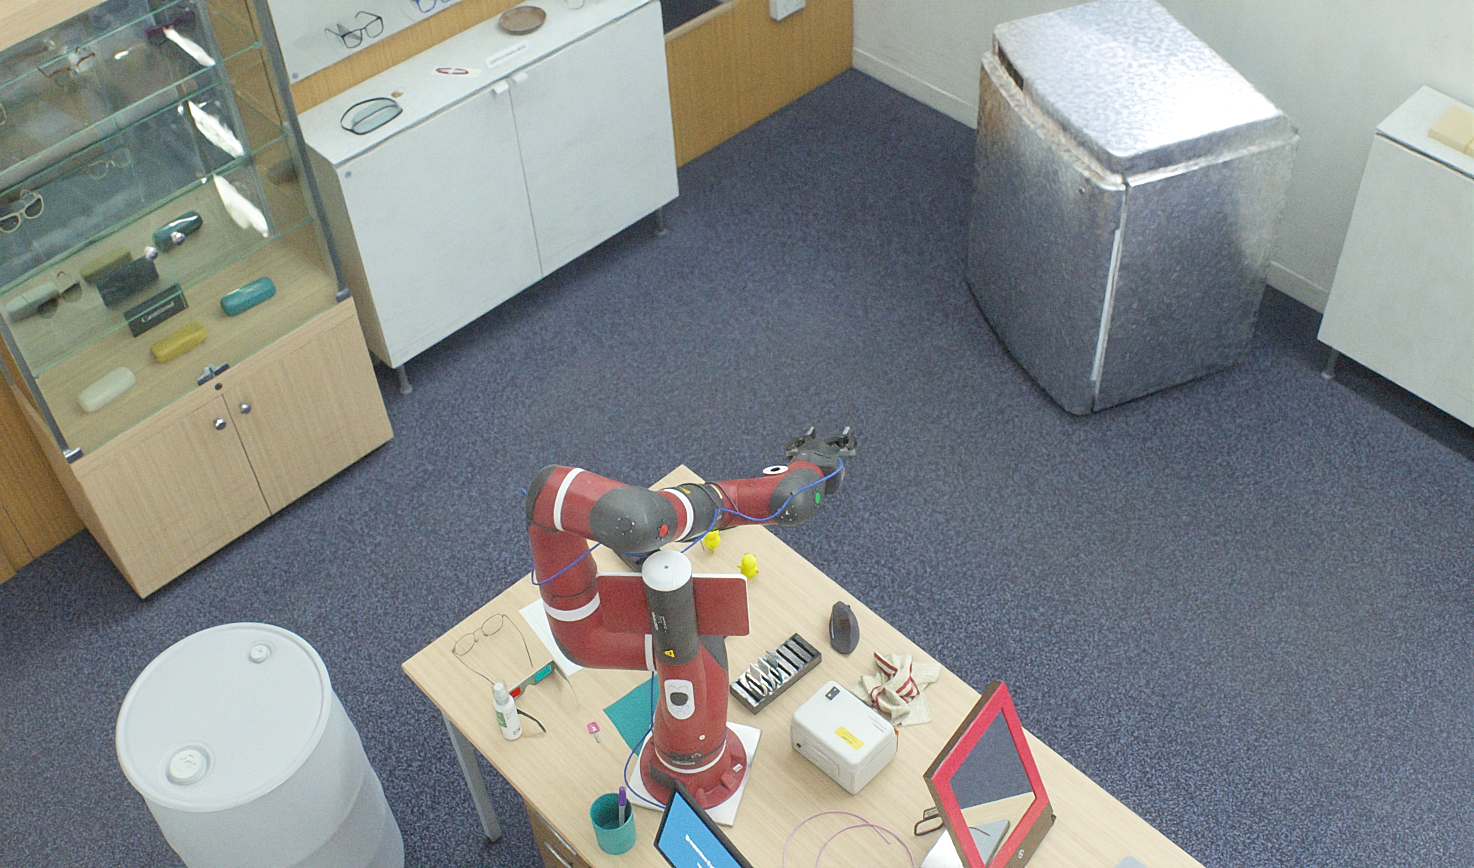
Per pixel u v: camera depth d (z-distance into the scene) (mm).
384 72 4311
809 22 5570
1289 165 3990
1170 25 4197
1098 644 3870
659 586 2385
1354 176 4354
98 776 3741
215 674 3064
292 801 2942
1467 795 3462
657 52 4654
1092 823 2708
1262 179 3989
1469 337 3964
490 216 4511
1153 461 4314
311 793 2978
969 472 4328
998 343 4708
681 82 5249
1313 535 4078
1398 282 4061
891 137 5534
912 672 2973
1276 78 4388
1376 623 3850
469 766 3315
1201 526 4129
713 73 5342
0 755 3797
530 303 4978
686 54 5192
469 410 4633
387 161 4121
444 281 4514
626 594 2491
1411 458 4256
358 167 4059
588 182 4738
